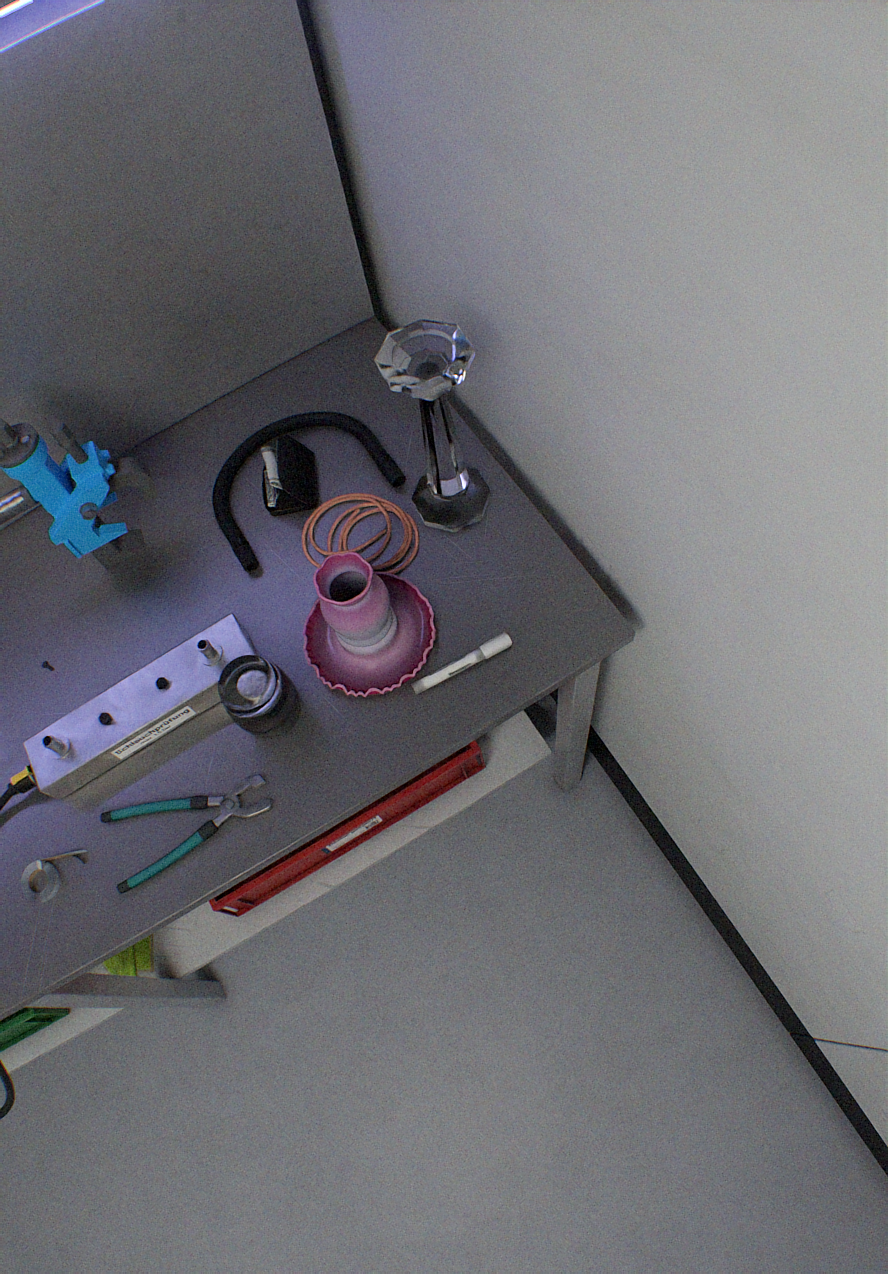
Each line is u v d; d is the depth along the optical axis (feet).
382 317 4.741
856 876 2.934
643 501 2.965
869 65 1.107
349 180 3.820
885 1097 3.889
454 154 2.657
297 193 3.419
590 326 2.564
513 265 2.792
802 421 1.872
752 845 3.884
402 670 3.428
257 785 3.262
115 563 3.806
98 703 3.342
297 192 3.414
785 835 3.412
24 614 3.767
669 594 3.217
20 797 3.378
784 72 1.273
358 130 3.285
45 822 3.319
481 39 2.053
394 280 4.093
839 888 3.144
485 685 3.381
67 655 3.645
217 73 2.748
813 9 1.123
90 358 3.518
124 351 3.600
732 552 2.563
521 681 3.373
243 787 3.263
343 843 5.241
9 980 3.045
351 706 3.402
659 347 2.269
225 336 3.873
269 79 2.883
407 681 3.423
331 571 3.108
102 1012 5.059
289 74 2.909
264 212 3.411
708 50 1.396
